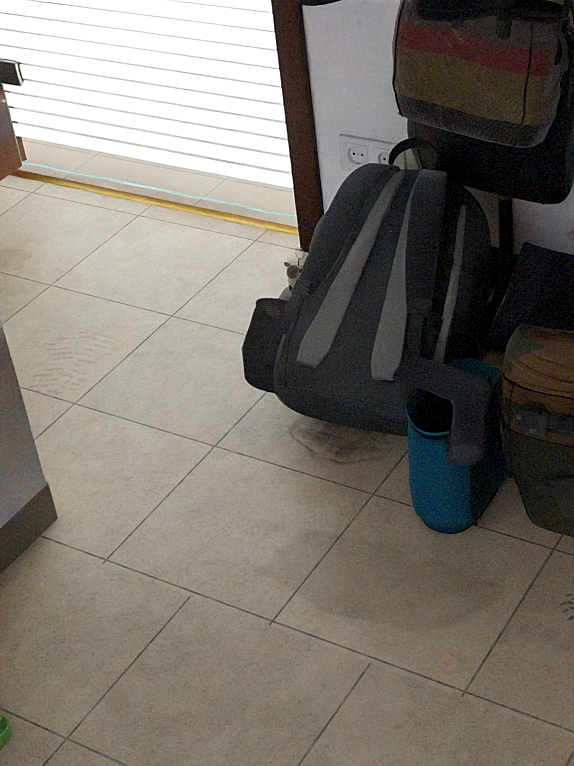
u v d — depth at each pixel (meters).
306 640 2.136
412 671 2.063
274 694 2.056
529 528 2.283
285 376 2.442
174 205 3.315
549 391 2.087
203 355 2.794
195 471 2.498
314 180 2.944
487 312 2.621
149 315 2.937
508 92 2.296
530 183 2.524
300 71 2.803
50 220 3.328
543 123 2.327
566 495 2.175
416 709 2.004
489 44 2.296
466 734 1.958
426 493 2.232
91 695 2.094
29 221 3.336
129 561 2.325
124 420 2.646
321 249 2.459
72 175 3.509
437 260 2.389
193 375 2.741
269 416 2.606
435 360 2.388
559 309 2.370
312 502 2.395
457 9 2.024
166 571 2.295
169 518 2.402
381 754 1.946
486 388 2.168
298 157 2.932
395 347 2.384
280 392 2.468
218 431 2.586
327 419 2.521
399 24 2.391
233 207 3.280
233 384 2.702
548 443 2.153
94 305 2.994
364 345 2.411
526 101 2.291
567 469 2.162
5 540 2.322
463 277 2.440
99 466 2.541
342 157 2.878
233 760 1.966
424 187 2.443
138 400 2.694
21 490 2.340
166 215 3.285
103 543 2.369
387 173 2.574
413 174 2.551
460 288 2.434
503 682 2.027
